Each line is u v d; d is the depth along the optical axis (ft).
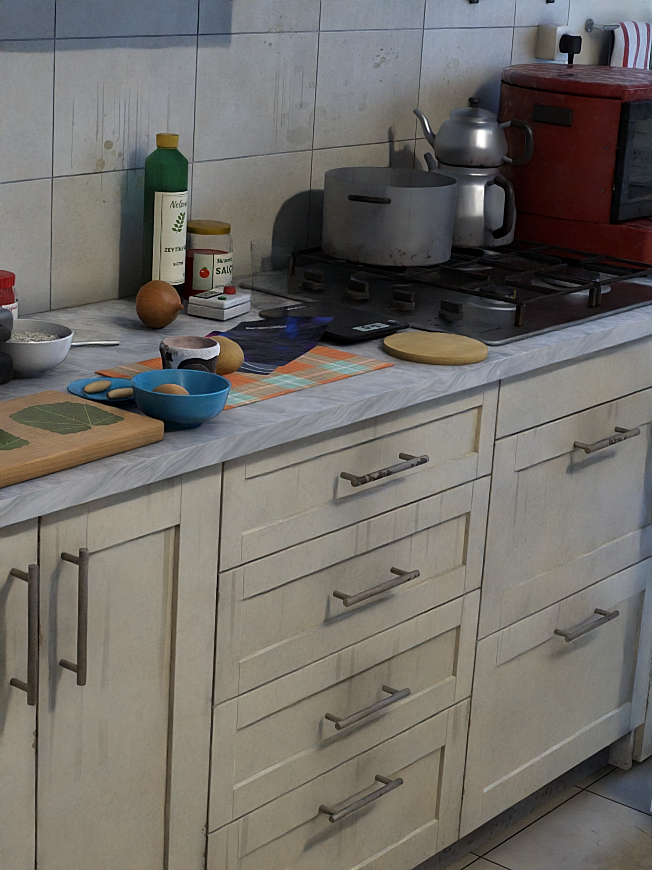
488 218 9.985
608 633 10.056
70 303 8.768
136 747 6.997
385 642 8.197
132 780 7.024
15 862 6.555
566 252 10.476
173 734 7.120
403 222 9.316
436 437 8.188
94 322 8.501
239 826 7.622
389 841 8.685
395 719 8.420
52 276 8.631
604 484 9.602
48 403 6.865
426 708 8.621
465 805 9.149
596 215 10.361
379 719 8.309
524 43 11.402
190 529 6.913
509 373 8.357
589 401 9.203
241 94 9.400
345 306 8.887
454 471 8.329
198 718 7.224
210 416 6.851
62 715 6.576
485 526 8.665
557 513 9.262
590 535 9.609
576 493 9.375
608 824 10.118
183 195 8.768
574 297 9.591
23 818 6.535
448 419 8.234
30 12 8.142
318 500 7.577
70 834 6.763
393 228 9.320
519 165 10.011
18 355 7.331
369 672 8.196
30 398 6.917
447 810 9.013
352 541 7.801
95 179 8.708
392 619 8.199
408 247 9.365
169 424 6.873
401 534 8.096
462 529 8.553
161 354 7.348
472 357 8.144
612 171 10.275
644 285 10.025
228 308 8.692
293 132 9.804
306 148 9.924
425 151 10.820
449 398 8.152
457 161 9.982
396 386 7.691
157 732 7.079
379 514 7.943
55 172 8.491
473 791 9.182
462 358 8.113
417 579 8.338
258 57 9.439
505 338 8.567
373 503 7.862
